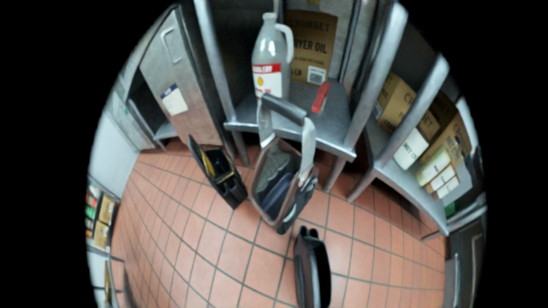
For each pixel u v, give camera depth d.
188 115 0.295
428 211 0.253
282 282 0.427
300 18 0.174
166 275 0.395
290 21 0.192
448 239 0.431
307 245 0.181
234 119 0.345
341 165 0.366
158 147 0.760
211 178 0.318
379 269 0.430
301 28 0.214
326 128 0.329
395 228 0.489
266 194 0.421
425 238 0.414
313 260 0.151
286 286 0.423
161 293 0.357
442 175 0.167
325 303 0.278
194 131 0.376
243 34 0.214
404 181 0.285
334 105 0.389
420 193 0.276
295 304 0.402
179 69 0.127
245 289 0.415
